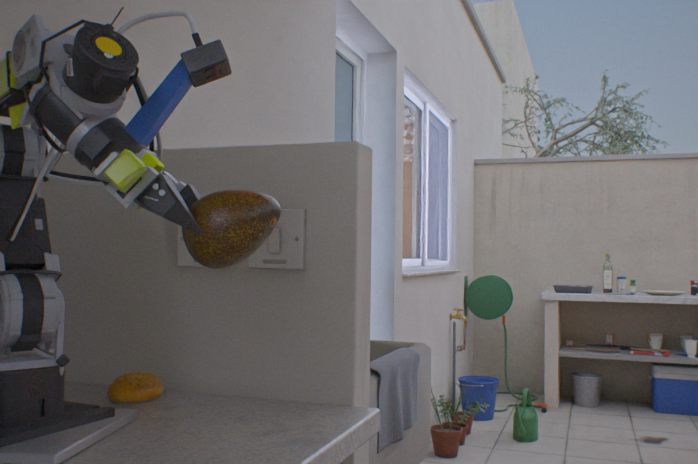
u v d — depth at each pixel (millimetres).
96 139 648
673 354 5119
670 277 5448
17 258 779
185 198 719
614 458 3905
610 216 5607
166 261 1084
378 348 1768
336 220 996
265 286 1028
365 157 1021
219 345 1049
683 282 5417
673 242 5451
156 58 1589
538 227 5784
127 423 845
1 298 749
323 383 993
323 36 2584
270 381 1020
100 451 731
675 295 5125
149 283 1092
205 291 1060
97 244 1127
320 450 749
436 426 3997
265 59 2122
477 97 6122
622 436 4393
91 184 851
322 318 997
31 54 667
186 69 679
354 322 982
